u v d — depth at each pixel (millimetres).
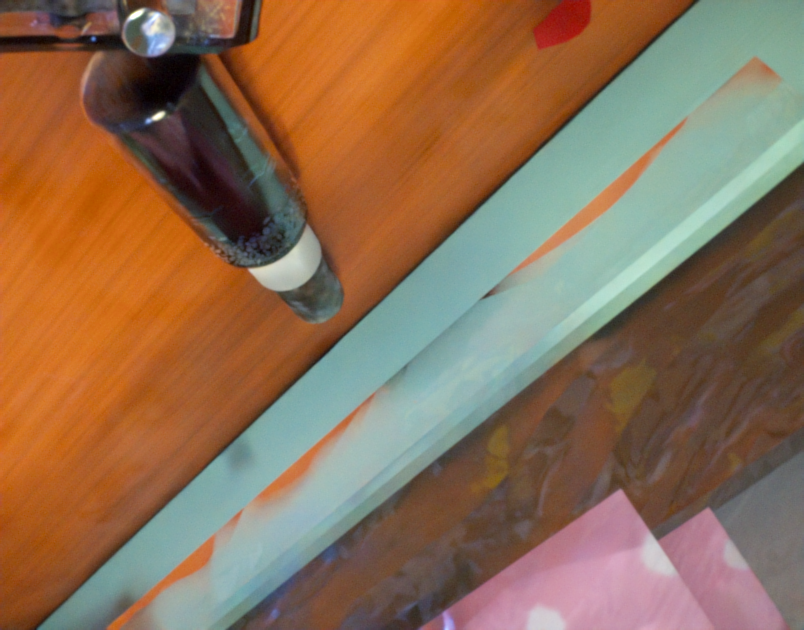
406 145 222
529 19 205
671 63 221
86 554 331
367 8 184
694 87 214
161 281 225
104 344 236
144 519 328
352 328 281
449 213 253
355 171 222
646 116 222
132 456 288
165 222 209
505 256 242
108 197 196
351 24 185
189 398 274
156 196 201
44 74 164
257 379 282
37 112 170
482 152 237
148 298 229
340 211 232
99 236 204
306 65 189
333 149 213
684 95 216
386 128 215
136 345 242
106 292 220
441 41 200
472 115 224
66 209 193
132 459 290
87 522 311
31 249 198
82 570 341
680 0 220
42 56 161
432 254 261
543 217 236
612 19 216
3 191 182
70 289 214
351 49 191
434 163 233
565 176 235
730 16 212
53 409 250
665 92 220
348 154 216
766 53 202
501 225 246
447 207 250
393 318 265
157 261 219
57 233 198
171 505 319
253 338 263
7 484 271
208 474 308
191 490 313
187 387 269
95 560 338
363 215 238
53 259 204
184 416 282
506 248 242
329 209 230
